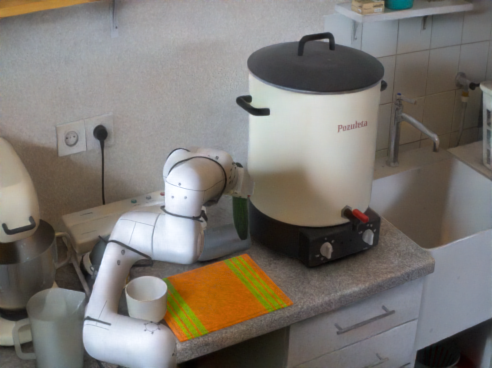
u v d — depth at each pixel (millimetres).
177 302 1907
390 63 2489
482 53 2668
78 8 1943
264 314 1868
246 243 2021
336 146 1886
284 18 2236
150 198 2178
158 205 2149
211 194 1496
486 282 2344
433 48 2551
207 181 1451
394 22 2427
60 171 2113
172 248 1430
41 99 2001
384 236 2157
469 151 2690
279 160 1936
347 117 1859
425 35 2509
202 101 2228
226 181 1547
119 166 2192
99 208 2138
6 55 1906
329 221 1980
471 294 2333
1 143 1816
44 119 2028
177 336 1798
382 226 2201
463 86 2689
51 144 2068
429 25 2499
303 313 1900
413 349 2325
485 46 2661
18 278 1692
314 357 2029
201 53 2161
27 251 1880
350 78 1845
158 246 1437
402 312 2124
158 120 2189
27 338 1762
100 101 2082
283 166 1936
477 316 2408
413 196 2593
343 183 1941
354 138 1896
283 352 1996
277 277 1996
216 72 2209
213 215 2258
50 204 2141
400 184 2545
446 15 2516
